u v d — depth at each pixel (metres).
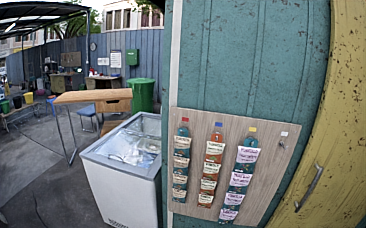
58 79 4.992
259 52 0.541
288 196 0.651
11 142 2.158
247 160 0.626
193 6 0.547
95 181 1.055
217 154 0.655
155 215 1.018
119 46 4.622
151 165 0.990
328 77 0.464
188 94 0.667
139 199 0.980
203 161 0.733
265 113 0.611
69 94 1.951
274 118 0.607
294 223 0.698
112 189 1.025
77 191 1.612
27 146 2.192
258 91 0.592
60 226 1.116
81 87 5.005
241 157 0.631
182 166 0.719
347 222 0.604
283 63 0.533
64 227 1.123
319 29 0.446
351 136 0.482
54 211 1.255
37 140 2.438
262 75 0.569
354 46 0.377
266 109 0.605
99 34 4.673
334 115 0.487
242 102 0.622
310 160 0.570
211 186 0.722
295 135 0.586
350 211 0.577
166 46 0.624
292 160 0.640
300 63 0.513
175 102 0.693
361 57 0.377
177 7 0.562
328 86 0.466
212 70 0.612
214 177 0.701
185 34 0.591
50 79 5.125
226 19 0.536
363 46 0.357
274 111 0.599
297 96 0.555
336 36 0.397
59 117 3.524
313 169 0.577
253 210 0.764
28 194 1.313
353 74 0.413
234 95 0.621
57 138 2.627
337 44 0.405
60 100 1.688
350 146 0.495
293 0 0.441
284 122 0.593
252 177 0.698
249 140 0.614
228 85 0.615
